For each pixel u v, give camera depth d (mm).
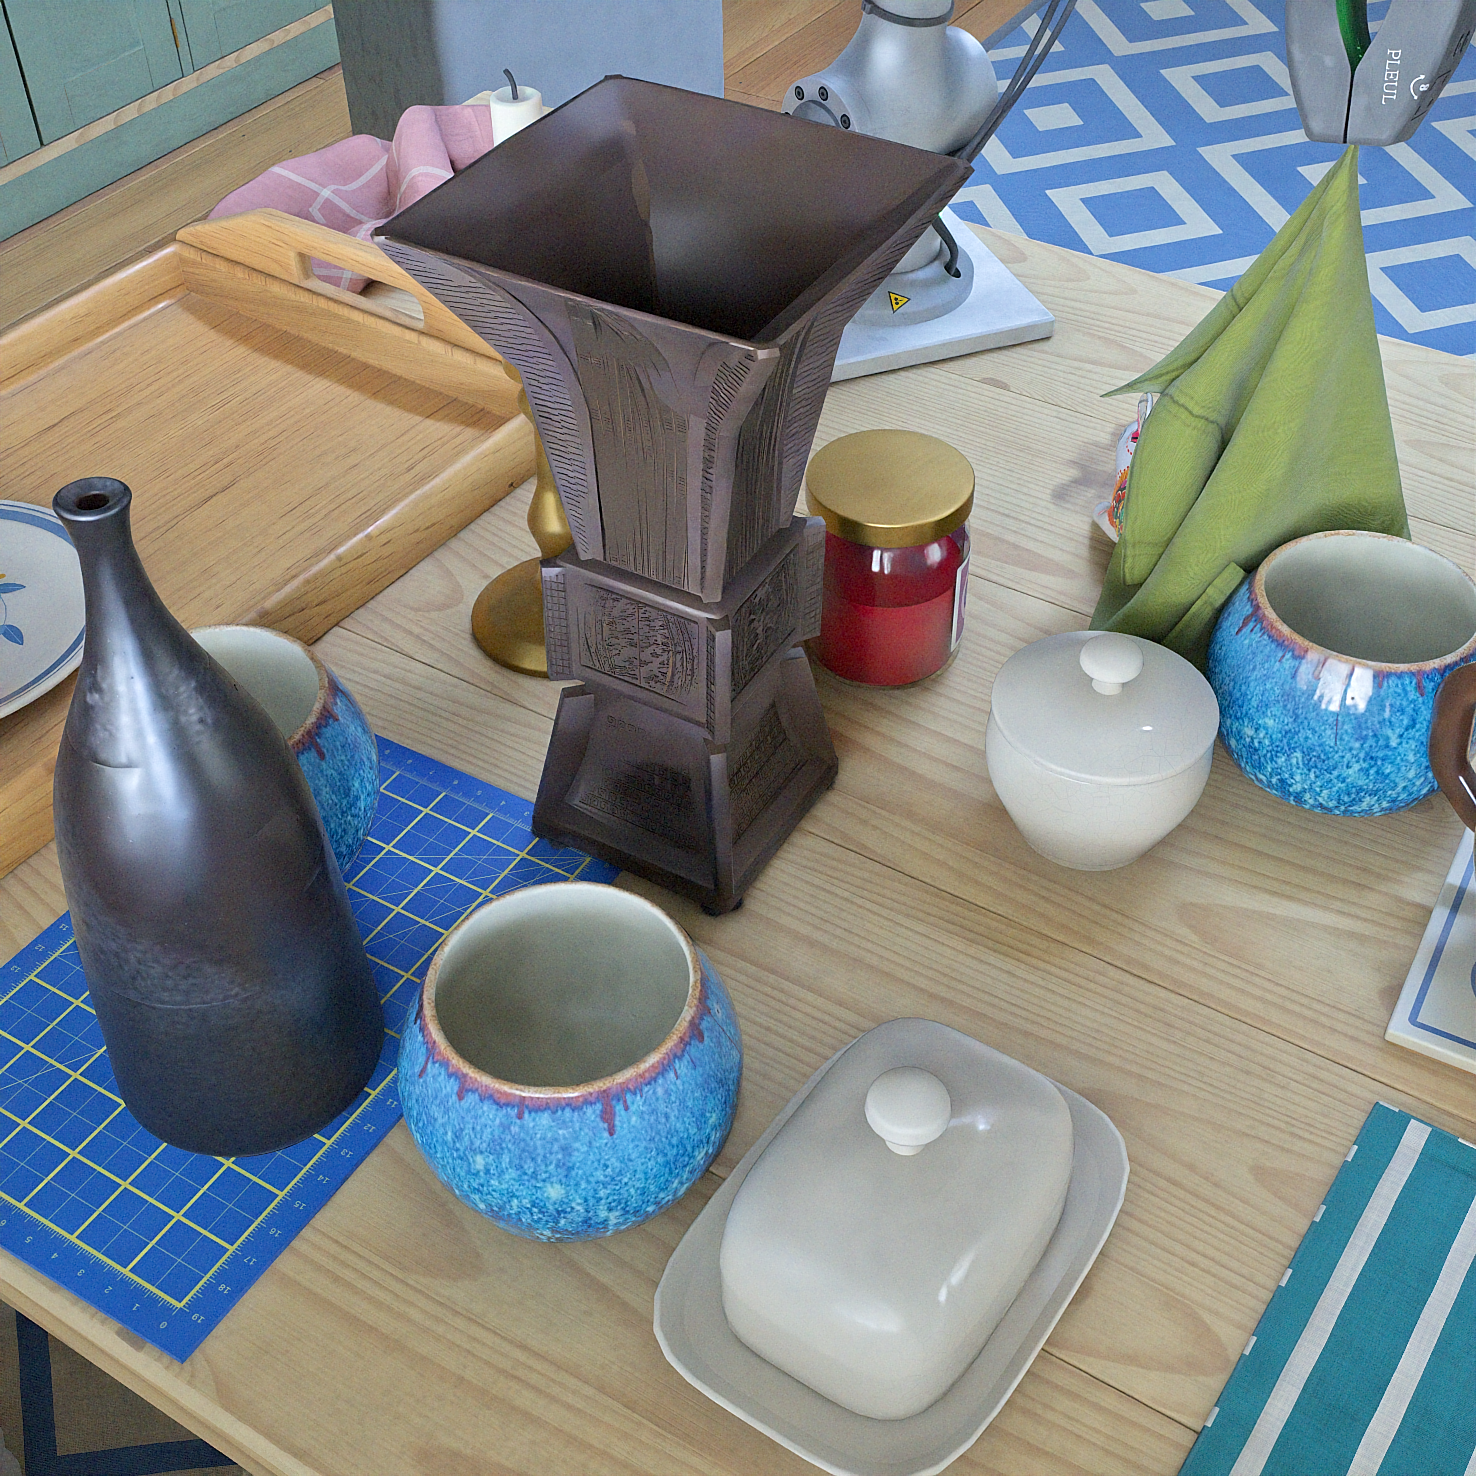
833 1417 593
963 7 3389
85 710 563
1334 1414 596
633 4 2045
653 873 762
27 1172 670
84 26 2778
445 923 755
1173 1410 601
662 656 703
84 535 525
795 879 774
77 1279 638
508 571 910
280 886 603
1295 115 3029
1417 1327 618
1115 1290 633
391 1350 620
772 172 660
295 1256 647
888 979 734
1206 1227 650
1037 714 738
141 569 546
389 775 819
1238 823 794
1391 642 840
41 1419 1408
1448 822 793
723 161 667
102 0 2789
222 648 772
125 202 2874
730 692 692
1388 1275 633
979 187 2859
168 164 2969
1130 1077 698
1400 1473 582
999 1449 592
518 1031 701
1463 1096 689
